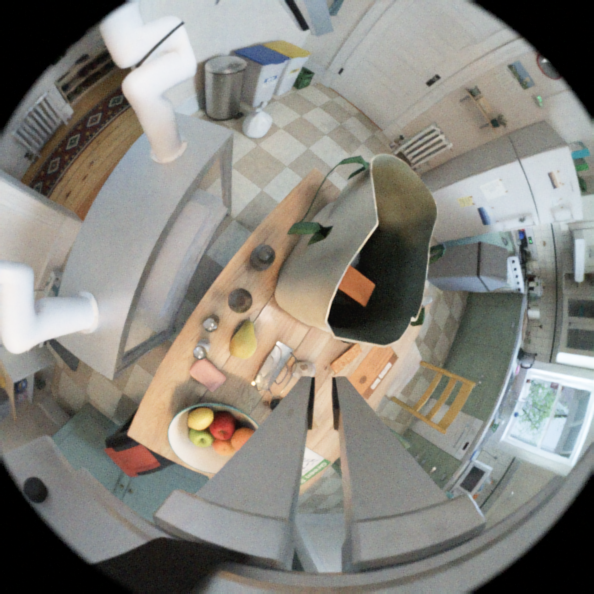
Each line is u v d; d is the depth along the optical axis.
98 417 0.774
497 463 0.883
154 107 0.217
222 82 0.715
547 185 0.465
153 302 0.826
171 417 0.434
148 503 0.501
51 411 0.523
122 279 0.396
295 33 0.716
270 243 0.526
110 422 0.840
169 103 0.246
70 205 0.711
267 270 0.525
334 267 0.267
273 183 1.263
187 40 0.115
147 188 0.404
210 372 0.454
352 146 1.486
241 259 0.501
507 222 0.987
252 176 1.211
